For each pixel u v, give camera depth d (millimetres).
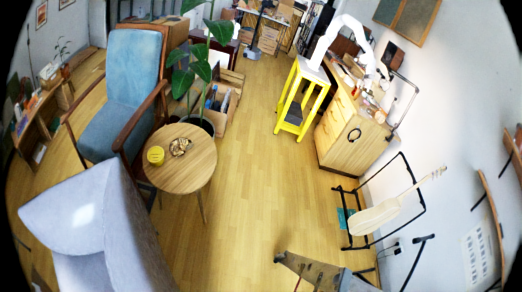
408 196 1168
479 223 358
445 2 595
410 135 1270
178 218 1017
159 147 701
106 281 302
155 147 692
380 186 1565
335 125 1542
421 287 683
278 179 1527
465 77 592
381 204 1080
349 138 1419
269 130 1900
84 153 610
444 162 774
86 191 302
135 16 2684
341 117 1463
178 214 1033
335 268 446
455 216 617
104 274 314
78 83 1222
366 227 1185
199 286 802
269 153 1685
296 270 714
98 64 1579
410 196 1144
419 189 983
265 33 3271
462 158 648
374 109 1365
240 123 1810
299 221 1329
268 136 1833
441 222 740
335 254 1223
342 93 1506
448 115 821
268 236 1170
